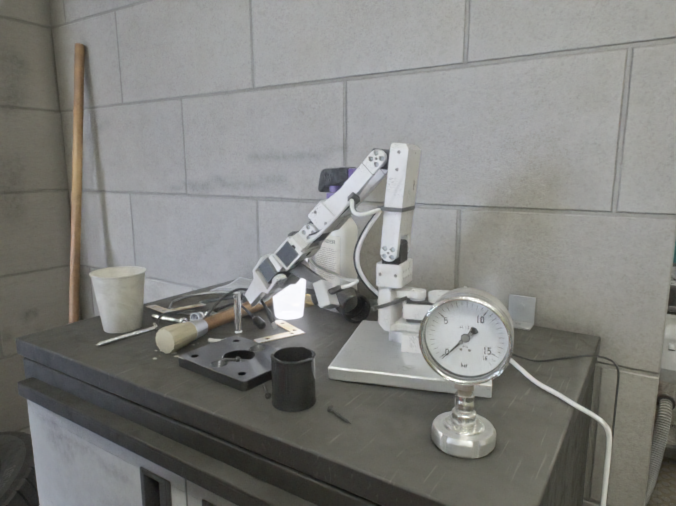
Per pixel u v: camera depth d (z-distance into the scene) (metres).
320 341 0.707
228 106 1.063
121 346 0.690
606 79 0.676
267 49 0.983
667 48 0.635
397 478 0.397
